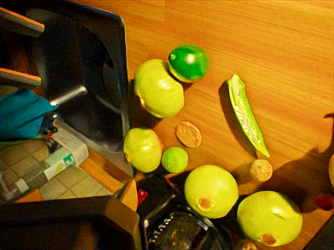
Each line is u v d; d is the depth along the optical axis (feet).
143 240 0.514
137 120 1.802
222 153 1.419
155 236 1.569
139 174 2.198
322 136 1.003
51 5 1.769
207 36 1.116
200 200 1.345
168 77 1.149
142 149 1.535
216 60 1.148
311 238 1.303
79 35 2.593
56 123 2.883
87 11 1.541
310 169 1.111
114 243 0.449
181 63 1.052
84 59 2.762
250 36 0.993
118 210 0.485
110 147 2.376
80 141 2.665
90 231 0.422
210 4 1.033
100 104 2.879
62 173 2.683
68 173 2.685
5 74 0.836
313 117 0.990
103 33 1.554
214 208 1.328
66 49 2.627
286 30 0.898
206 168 1.391
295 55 0.920
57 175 2.665
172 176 1.873
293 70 0.951
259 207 1.152
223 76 1.166
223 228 1.576
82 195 2.478
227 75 1.150
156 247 1.505
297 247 1.402
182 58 1.047
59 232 0.415
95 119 2.709
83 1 1.536
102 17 1.484
